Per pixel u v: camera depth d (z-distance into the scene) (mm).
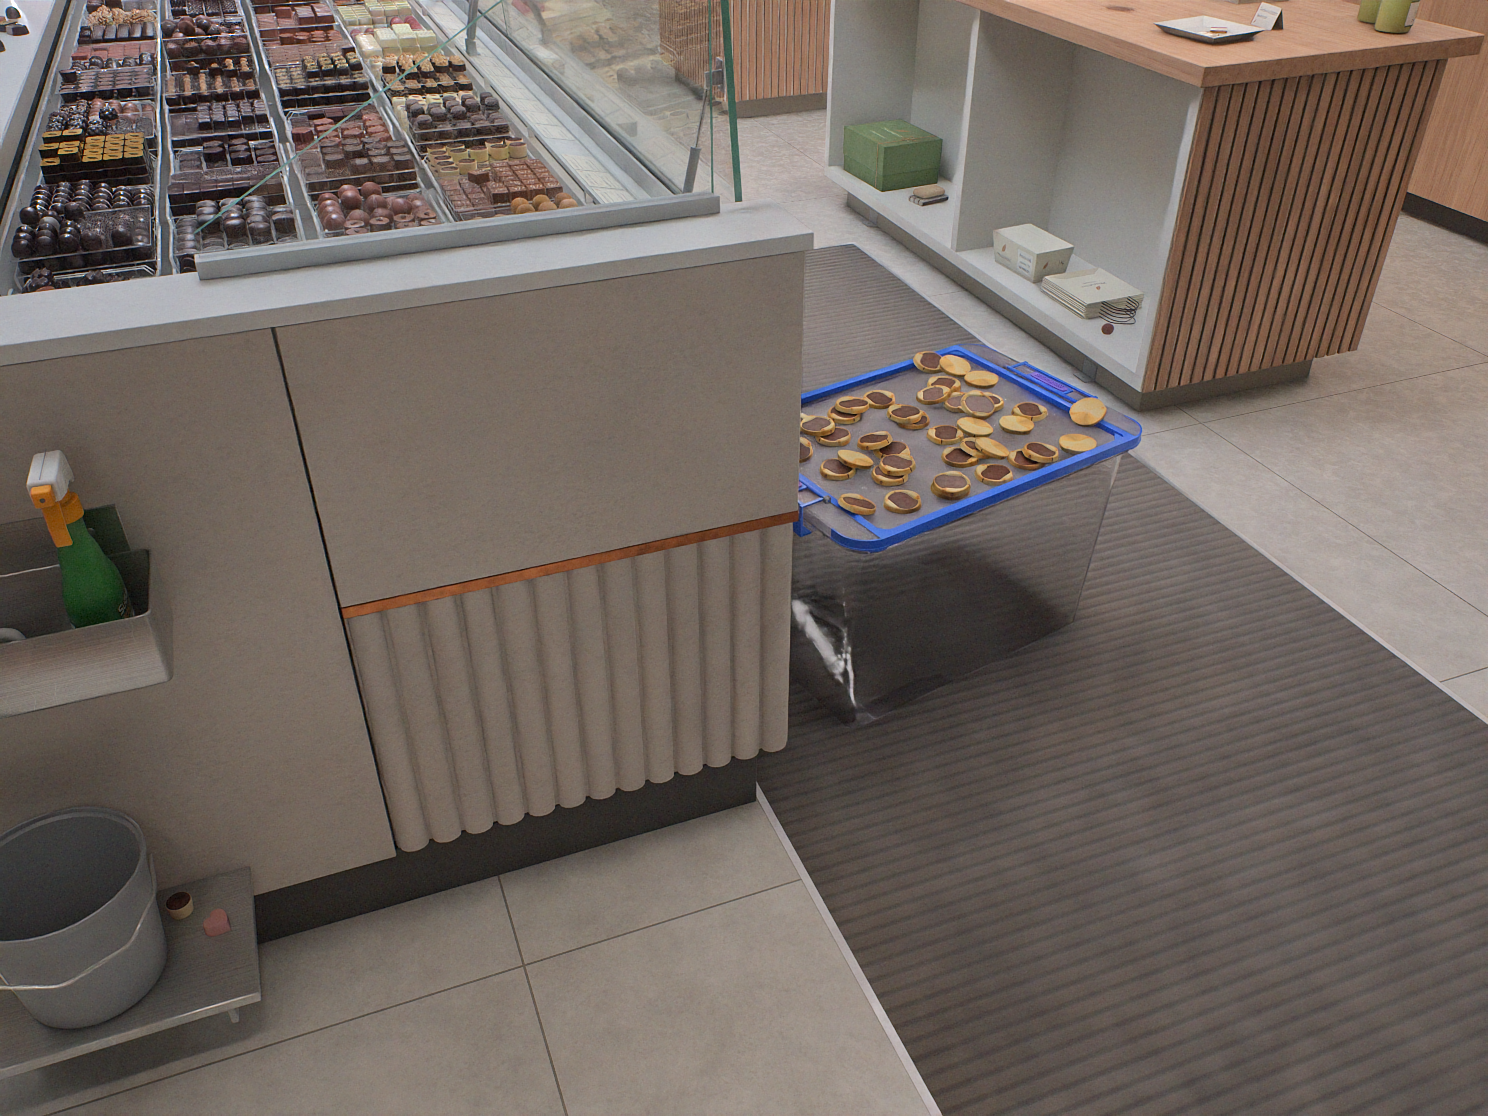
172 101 2171
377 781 1545
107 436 1194
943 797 1851
